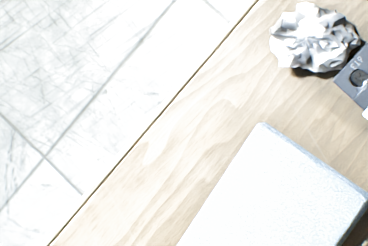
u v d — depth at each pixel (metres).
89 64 1.343
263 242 0.493
